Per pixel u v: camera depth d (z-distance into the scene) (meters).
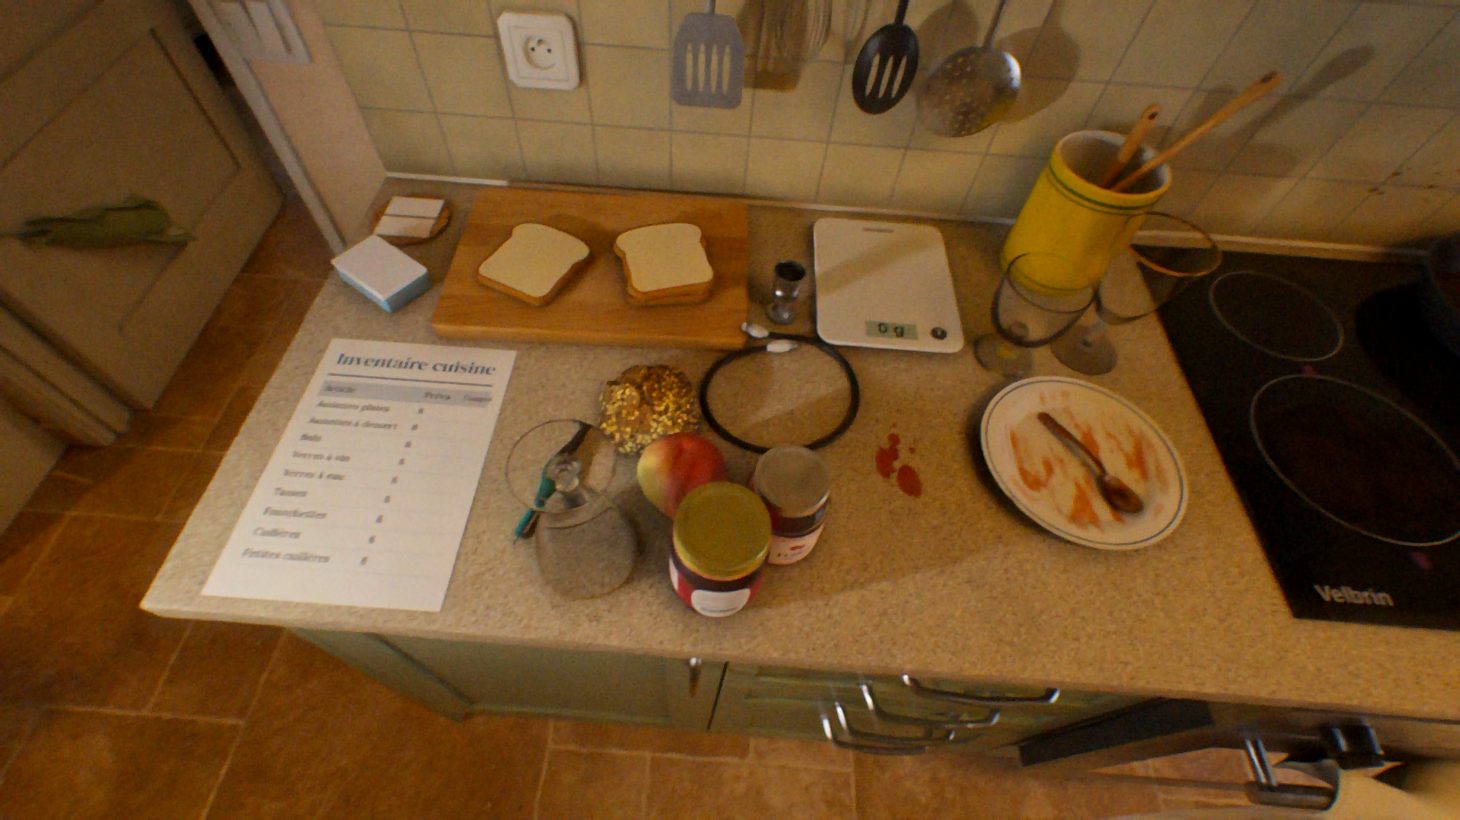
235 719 1.313
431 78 0.779
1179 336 0.774
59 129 1.450
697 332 0.726
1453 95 0.715
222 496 0.614
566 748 1.307
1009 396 0.697
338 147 0.880
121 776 1.248
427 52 0.753
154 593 0.559
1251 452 0.682
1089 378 0.739
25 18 1.367
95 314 1.543
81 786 1.236
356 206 0.962
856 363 0.738
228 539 0.590
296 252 2.086
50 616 1.412
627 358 0.729
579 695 1.019
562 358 0.725
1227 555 0.619
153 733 1.292
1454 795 0.664
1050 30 0.688
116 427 1.653
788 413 0.694
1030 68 0.722
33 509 1.553
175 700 1.328
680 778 1.283
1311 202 0.837
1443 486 0.665
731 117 0.794
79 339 1.506
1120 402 0.696
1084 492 0.645
